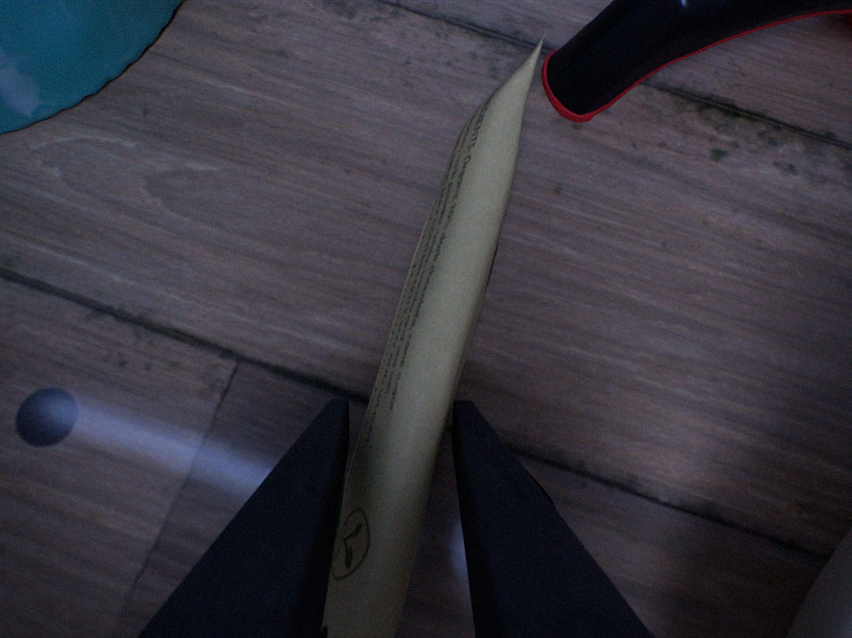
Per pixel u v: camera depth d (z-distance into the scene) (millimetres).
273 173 199
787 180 209
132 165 197
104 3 183
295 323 184
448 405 123
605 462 176
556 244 196
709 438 179
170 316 182
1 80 178
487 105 142
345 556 115
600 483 174
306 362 180
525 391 181
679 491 174
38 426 170
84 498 165
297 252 191
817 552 171
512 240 196
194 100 206
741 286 195
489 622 77
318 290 187
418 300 130
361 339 183
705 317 191
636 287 193
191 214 193
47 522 163
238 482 169
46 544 161
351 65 214
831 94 221
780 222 203
